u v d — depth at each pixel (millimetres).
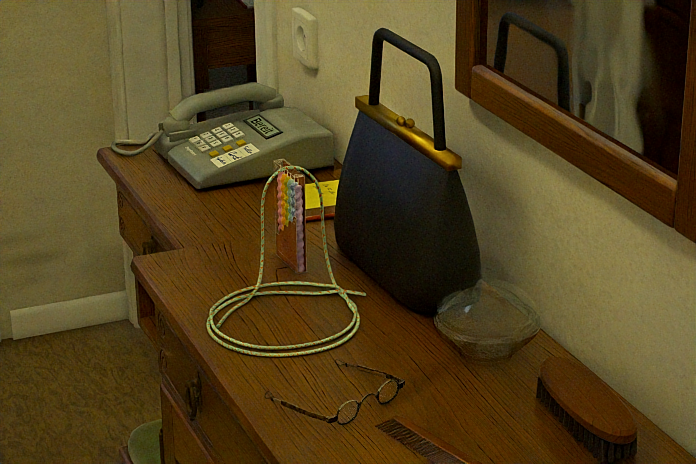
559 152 1713
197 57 3700
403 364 1755
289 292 1920
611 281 1698
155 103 3609
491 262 1964
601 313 1729
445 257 1834
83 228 3739
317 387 1708
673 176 1535
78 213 3720
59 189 3680
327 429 1627
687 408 1598
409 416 1649
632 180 1583
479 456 1575
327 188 2293
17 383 3560
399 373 1736
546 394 1656
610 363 1728
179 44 3580
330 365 1754
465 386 1707
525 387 1704
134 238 2399
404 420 1636
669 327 1605
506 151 1878
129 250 3733
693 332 1565
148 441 2505
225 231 2153
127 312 3848
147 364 3637
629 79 1581
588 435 1583
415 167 1860
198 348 1799
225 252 2039
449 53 1979
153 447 2487
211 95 2414
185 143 2387
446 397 1685
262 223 1968
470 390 1699
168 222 2184
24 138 3603
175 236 2139
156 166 2383
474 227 1848
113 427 3377
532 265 1863
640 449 1585
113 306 3827
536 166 1814
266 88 2449
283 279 1962
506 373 1733
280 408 1667
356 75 2278
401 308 1884
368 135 1968
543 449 1586
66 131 3636
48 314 3768
